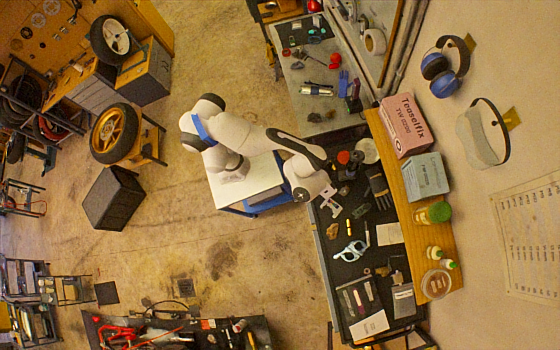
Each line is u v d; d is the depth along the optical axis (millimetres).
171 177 2439
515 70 303
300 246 2025
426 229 765
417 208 790
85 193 2686
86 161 2825
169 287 2145
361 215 1123
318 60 1443
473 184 572
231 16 2927
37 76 2089
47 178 3016
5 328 1885
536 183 313
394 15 667
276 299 1944
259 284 2005
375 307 997
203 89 2650
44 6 1337
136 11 2045
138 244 2328
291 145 806
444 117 654
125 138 1840
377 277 1084
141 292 2186
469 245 631
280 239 2072
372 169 1194
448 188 665
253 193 1398
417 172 699
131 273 2262
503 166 423
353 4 887
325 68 1430
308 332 1816
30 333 1705
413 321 976
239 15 2900
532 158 318
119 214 2249
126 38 2152
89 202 2105
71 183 2808
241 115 2454
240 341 1664
